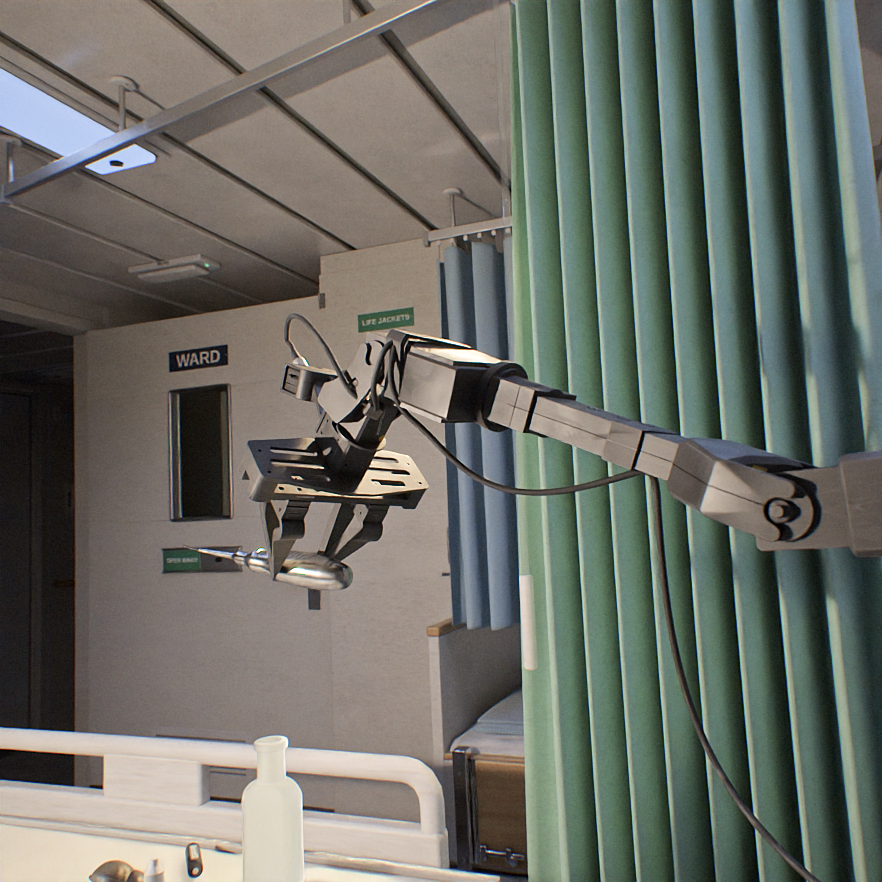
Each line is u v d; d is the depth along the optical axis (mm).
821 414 836
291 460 600
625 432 427
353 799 2521
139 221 2335
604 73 1019
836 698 844
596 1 1019
